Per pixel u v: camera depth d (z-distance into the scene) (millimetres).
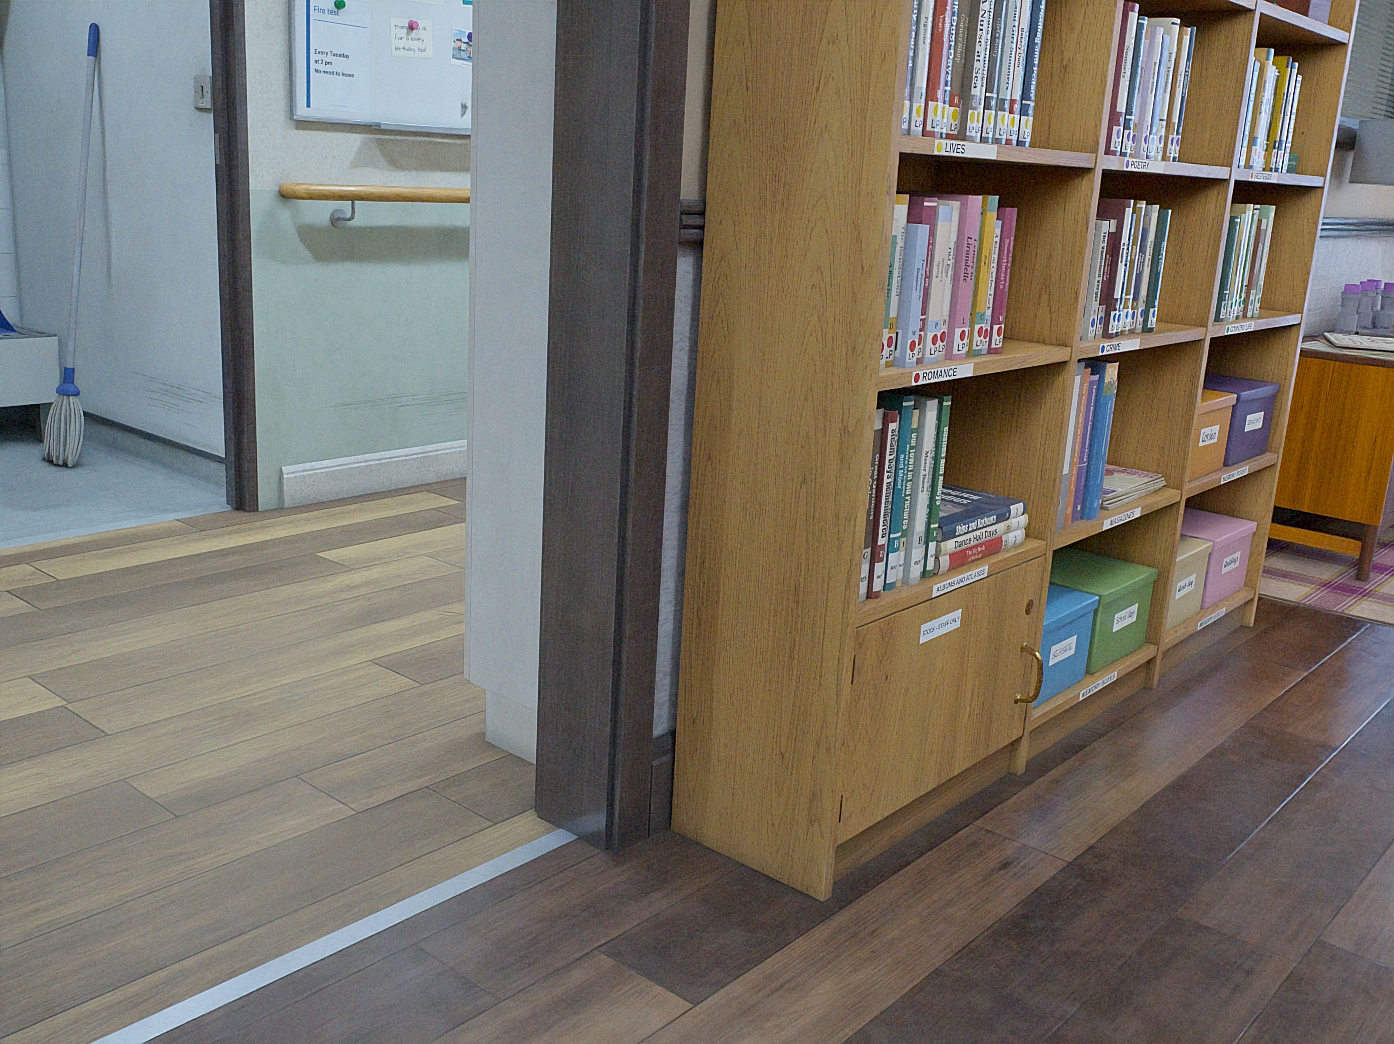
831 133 1740
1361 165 4028
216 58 3530
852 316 1763
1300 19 2712
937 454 2004
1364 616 3435
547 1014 1665
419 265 4086
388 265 4000
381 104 3852
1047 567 2316
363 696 2591
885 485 1891
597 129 1837
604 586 1971
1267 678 2970
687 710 2075
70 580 3157
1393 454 3646
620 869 2014
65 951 1735
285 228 3714
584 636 2017
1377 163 3965
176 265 3976
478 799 2206
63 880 1899
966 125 1862
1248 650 3146
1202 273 2656
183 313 3994
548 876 1983
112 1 3977
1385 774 2506
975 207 1923
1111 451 2838
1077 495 2428
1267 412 3143
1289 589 3634
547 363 1990
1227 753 2559
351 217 3787
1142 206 2386
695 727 2069
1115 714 2717
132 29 3928
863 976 1781
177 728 2405
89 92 4069
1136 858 2138
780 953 1823
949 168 2309
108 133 4116
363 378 4015
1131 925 1942
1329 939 1936
